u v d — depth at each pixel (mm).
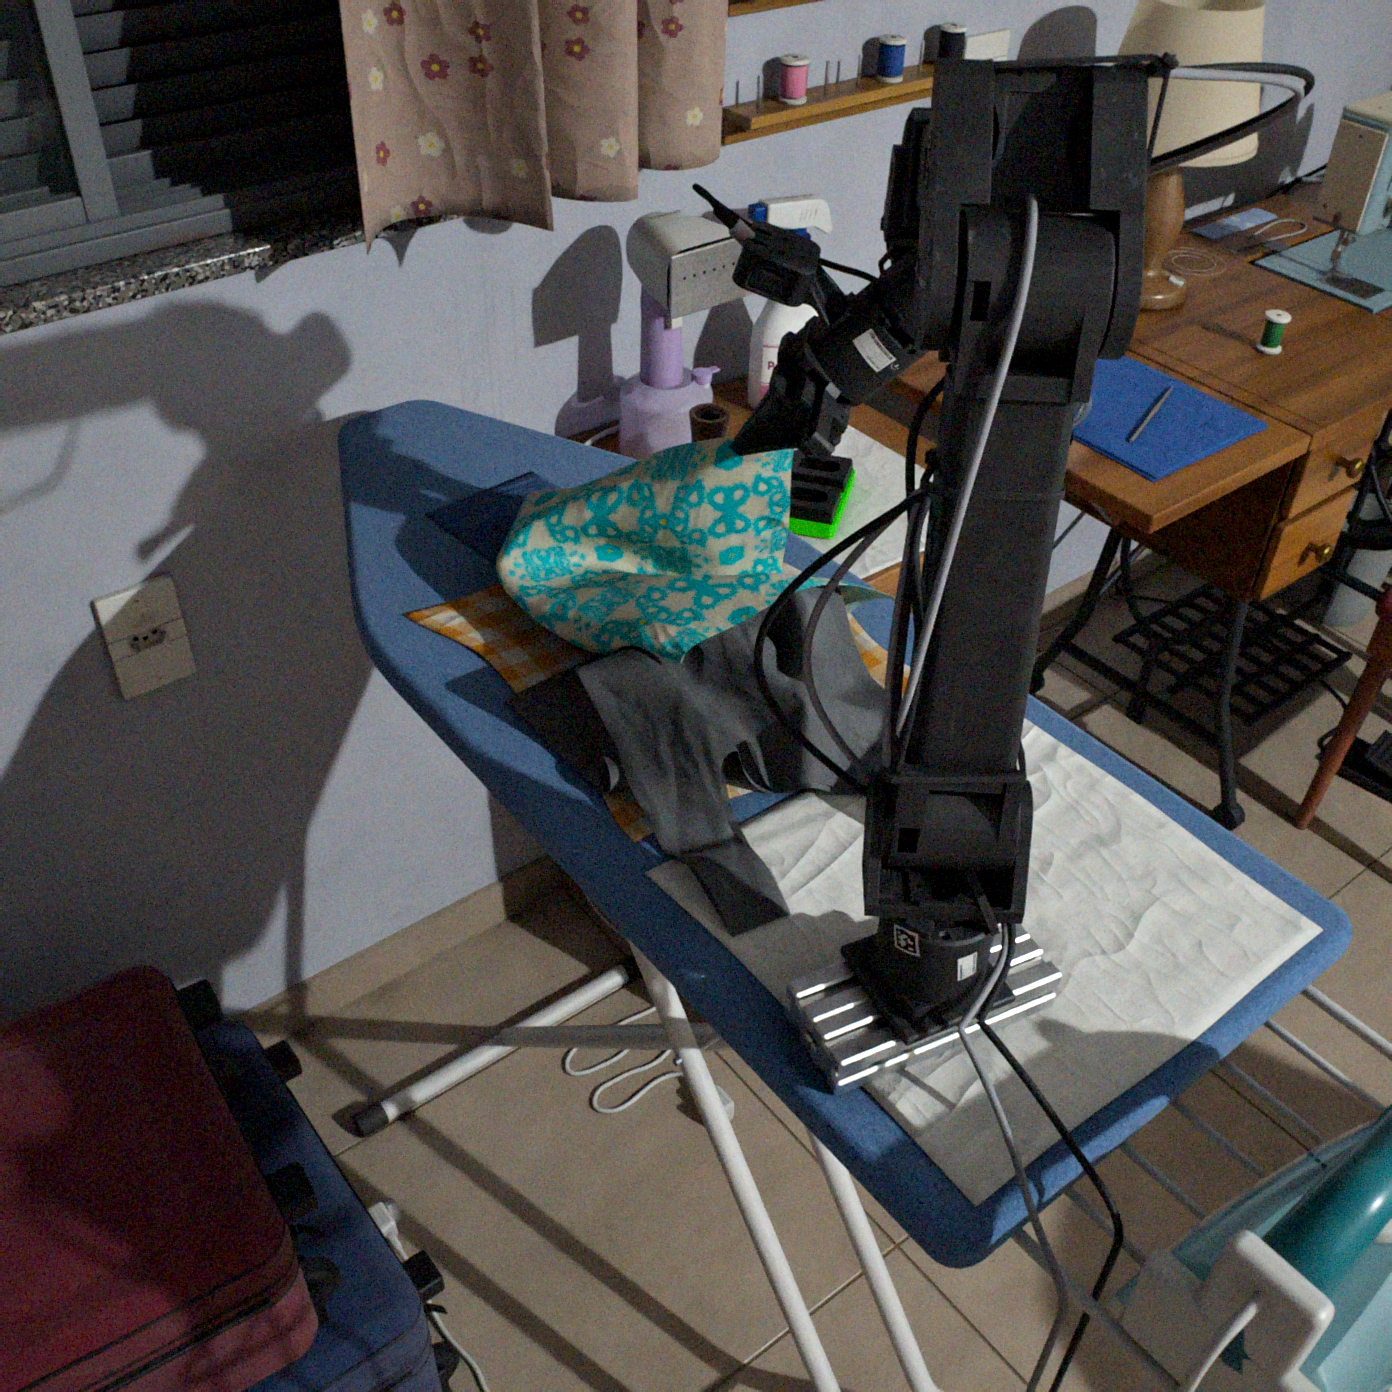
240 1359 1145
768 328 1536
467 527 1152
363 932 1789
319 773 1598
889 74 1530
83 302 1129
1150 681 2384
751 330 1659
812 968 804
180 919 1581
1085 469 1443
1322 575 2468
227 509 1343
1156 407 1538
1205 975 805
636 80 1188
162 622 1351
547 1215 1603
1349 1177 582
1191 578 2626
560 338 1487
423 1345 1302
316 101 1311
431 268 1344
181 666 1392
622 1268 1555
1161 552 1792
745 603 936
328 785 1617
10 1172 1114
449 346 1404
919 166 752
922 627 618
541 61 1097
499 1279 1542
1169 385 1587
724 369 1665
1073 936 827
